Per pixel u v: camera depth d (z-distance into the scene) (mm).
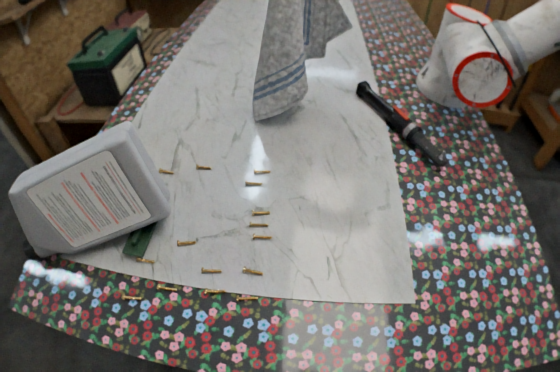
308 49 570
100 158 324
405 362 310
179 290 374
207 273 390
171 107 625
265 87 533
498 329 322
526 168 1547
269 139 557
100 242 385
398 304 360
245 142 552
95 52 899
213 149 540
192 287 378
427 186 488
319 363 316
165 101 640
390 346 325
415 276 385
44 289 357
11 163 1576
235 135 564
